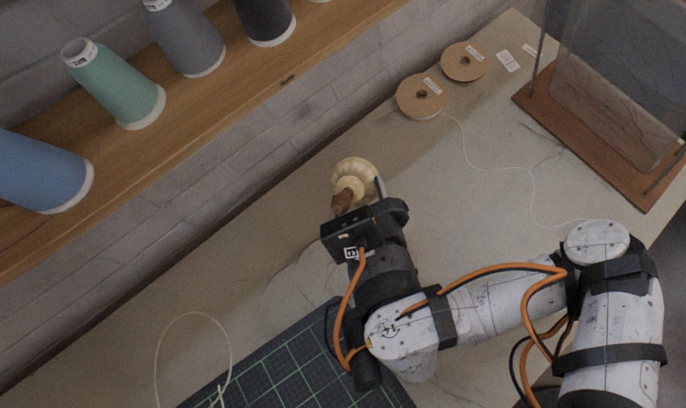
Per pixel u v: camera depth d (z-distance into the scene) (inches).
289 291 29.48
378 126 37.14
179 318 27.74
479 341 19.66
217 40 18.80
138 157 16.54
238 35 20.22
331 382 26.36
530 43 42.62
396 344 17.85
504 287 20.39
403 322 18.58
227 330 27.63
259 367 26.45
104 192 15.62
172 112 17.78
